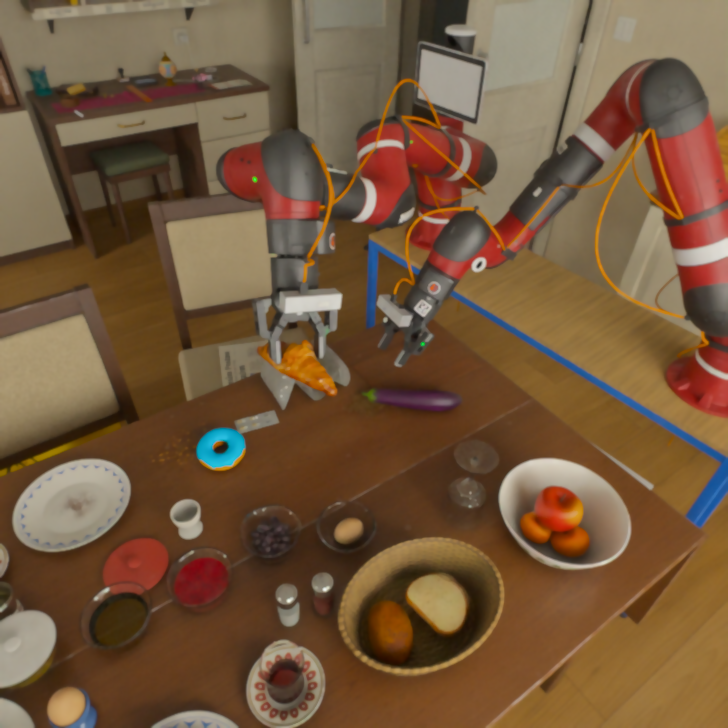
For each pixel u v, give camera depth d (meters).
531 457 1.181
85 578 0.958
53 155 3.006
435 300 1.170
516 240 1.207
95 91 2.931
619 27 2.301
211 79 3.157
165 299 2.883
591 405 2.384
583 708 1.516
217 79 3.173
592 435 2.256
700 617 1.711
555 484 1.072
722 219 0.962
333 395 0.921
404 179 1.206
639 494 1.117
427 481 1.128
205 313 1.833
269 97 3.725
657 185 0.991
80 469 1.109
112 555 0.983
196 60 3.346
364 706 0.822
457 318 2.824
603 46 2.396
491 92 2.334
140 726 0.796
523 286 1.679
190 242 1.685
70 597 0.933
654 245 2.038
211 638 0.889
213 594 0.914
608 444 2.223
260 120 3.237
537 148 2.713
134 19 3.056
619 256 2.697
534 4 2.225
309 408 1.271
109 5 2.762
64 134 2.716
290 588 0.865
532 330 1.519
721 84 2.086
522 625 0.916
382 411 1.270
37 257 3.155
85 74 3.068
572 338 1.497
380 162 1.197
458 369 1.380
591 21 2.386
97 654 0.867
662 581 1.196
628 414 2.350
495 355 2.615
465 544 0.936
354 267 3.160
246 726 0.799
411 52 3.515
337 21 3.162
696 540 1.042
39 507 1.051
